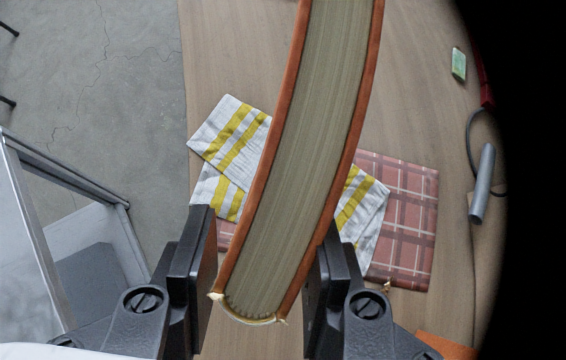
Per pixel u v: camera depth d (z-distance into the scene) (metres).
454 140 0.293
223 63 0.435
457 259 0.276
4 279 0.561
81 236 1.204
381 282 0.320
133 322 0.078
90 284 1.059
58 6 1.599
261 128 0.398
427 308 0.287
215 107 0.426
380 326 0.055
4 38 1.691
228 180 0.409
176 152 1.282
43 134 1.501
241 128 0.409
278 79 0.404
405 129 0.329
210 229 0.105
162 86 1.339
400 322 0.301
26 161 0.729
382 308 0.061
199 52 0.449
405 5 0.332
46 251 0.586
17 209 0.571
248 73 0.420
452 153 0.294
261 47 0.418
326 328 0.068
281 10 0.412
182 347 0.086
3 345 0.058
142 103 1.359
